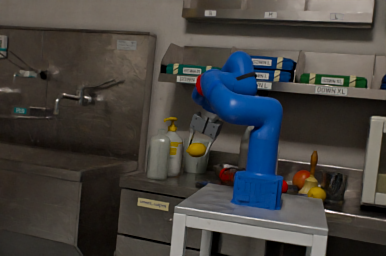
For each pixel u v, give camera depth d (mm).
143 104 2158
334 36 1944
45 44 2329
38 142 2357
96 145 2246
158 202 1658
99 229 1896
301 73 1918
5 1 2502
